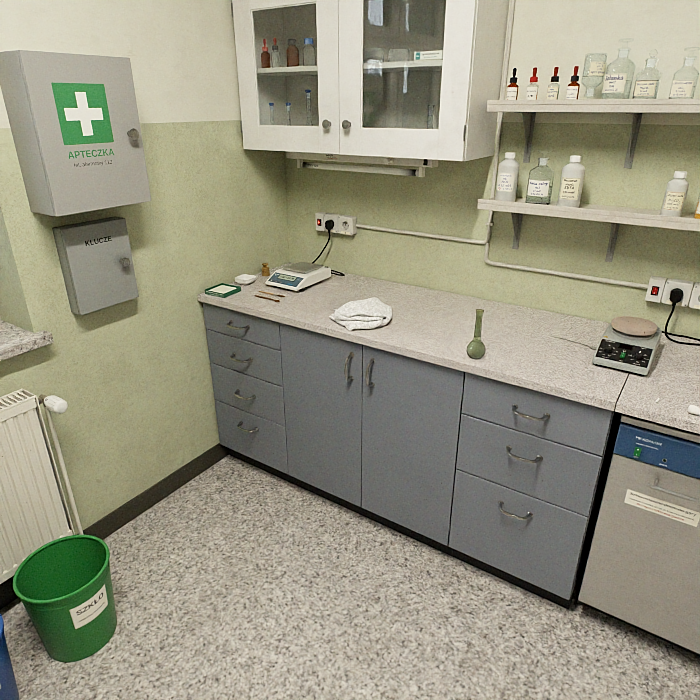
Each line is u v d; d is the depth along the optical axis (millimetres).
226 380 2514
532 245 2137
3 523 1771
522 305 2245
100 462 2177
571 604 1973
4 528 1780
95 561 1897
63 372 1956
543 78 1913
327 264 2743
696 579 1599
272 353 2272
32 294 1801
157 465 2434
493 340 1915
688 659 1777
